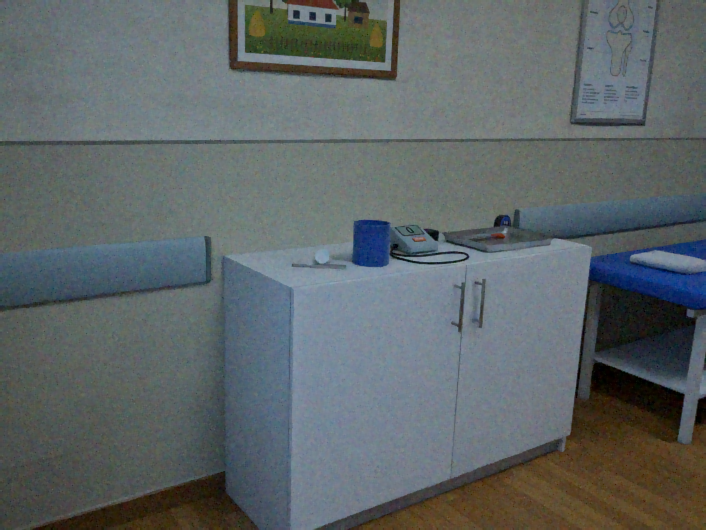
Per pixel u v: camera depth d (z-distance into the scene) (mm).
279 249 2421
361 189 2568
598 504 2508
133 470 2285
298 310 1963
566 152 3173
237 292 2244
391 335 2181
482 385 2476
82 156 1991
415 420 2321
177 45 2079
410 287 2185
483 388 2482
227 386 2388
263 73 2253
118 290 2111
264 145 2308
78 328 2087
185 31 2083
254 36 2203
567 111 3120
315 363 2036
